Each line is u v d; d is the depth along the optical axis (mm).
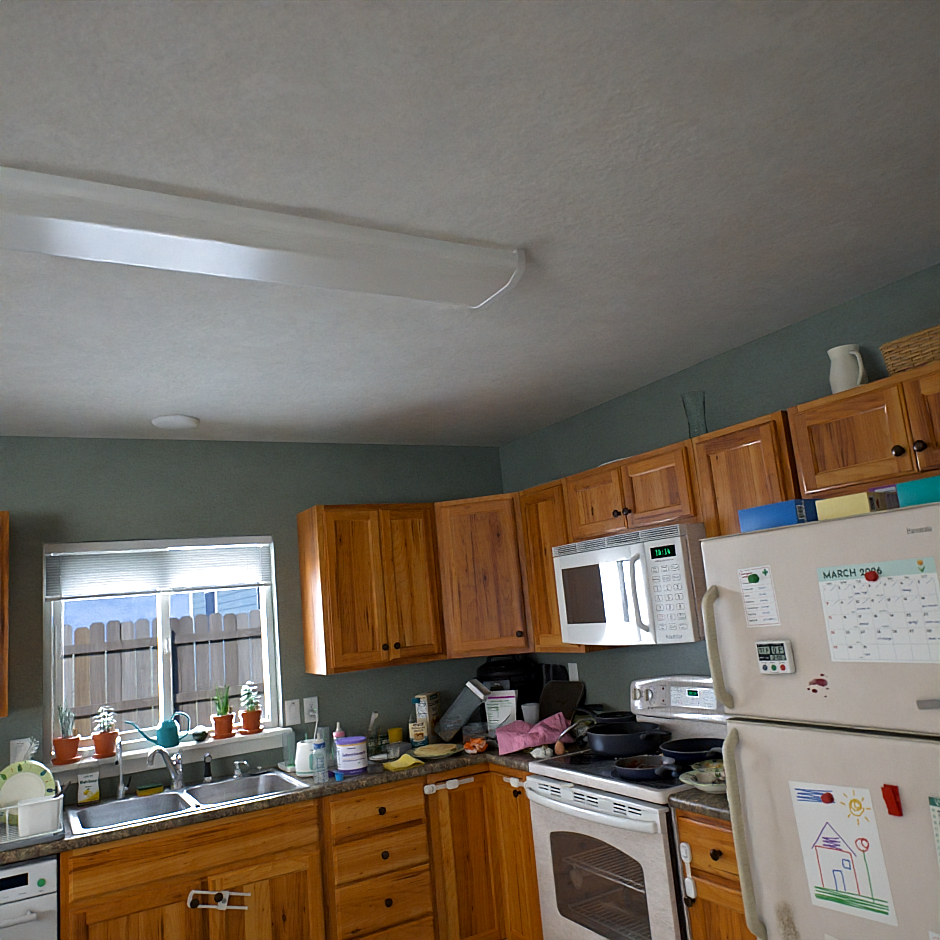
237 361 2657
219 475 3721
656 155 1631
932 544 1619
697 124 1535
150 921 2696
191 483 3651
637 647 3512
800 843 1890
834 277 2404
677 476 2856
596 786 2734
